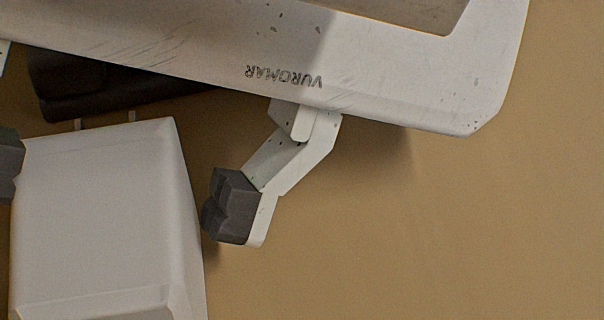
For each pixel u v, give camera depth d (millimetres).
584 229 424
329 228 435
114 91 467
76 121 427
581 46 473
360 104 395
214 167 416
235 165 455
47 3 356
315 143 403
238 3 373
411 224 432
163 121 392
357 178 447
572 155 443
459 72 402
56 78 457
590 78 463
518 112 457
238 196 402
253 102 473
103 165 383
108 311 355
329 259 427
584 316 404
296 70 384
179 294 357
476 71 403
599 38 475
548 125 452
